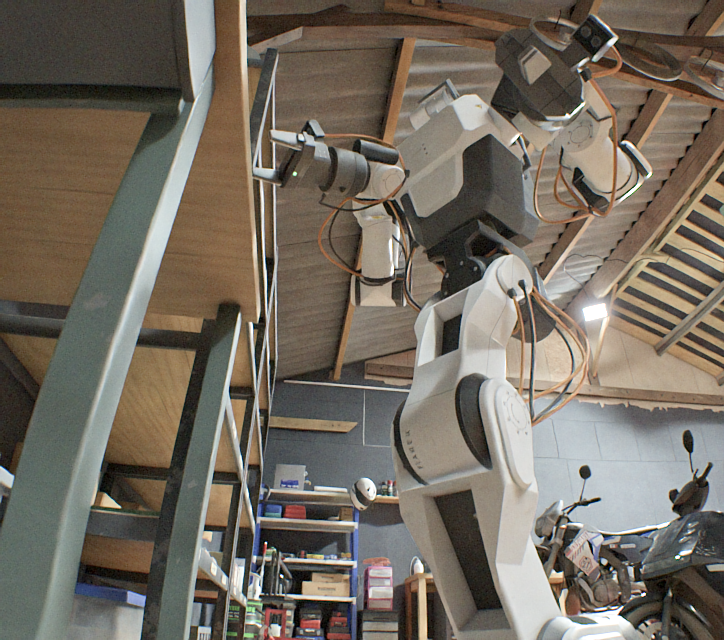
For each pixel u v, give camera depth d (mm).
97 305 351
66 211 739
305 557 5196
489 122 1012
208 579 1608
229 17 498
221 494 2084
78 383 318
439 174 1036
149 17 394
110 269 368
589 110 748
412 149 1107
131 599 809
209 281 876
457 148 1012
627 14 3442
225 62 542
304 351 6246
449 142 1025
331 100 3411
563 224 5704
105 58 424
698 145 4954
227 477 1795
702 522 2530
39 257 831
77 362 326
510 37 565
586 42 571
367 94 3412
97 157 653
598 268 6893
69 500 280
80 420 305
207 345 993
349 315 5432
